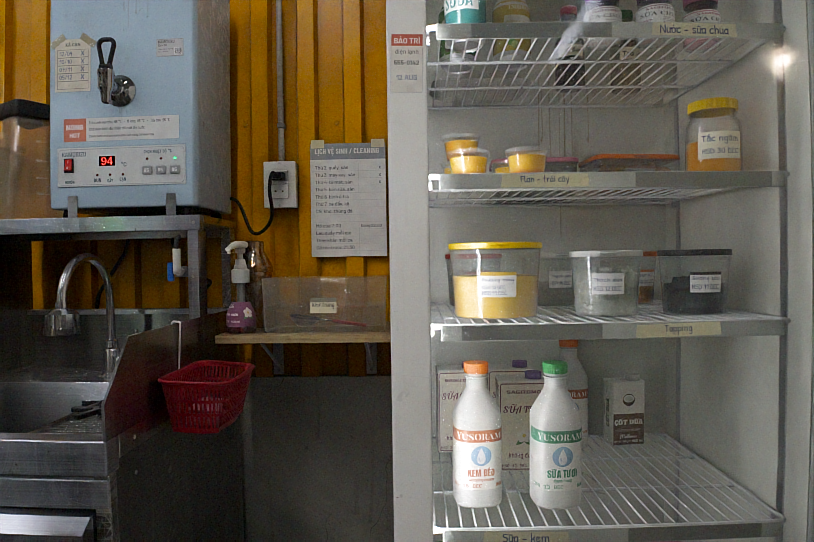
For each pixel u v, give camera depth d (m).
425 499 0.742
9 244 1.434
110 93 1.195
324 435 1.538
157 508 1.019
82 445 0.850
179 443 1.125
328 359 1.556
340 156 1.521
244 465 1.545
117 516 0.876
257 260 1.408
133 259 1.540
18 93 1.560
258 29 1.520
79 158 1.261
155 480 1.016
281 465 1.542
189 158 1.258
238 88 1.547
